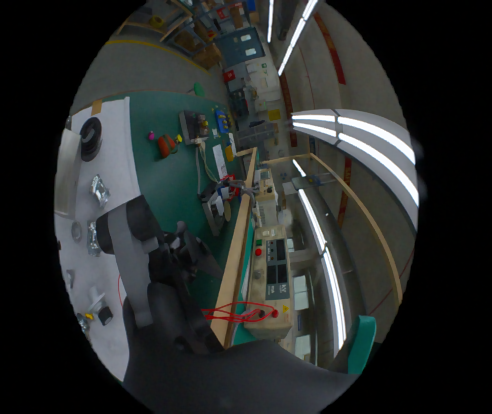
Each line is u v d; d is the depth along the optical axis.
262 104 4.425
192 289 0.557
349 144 0.402
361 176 1.338
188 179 0.656
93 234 0.109
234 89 4.448
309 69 2.074
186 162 0.645
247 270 0.406
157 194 0.432
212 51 1.778
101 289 0.109
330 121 0.561
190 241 0.098
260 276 0.381
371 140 0.210
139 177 0.342
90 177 0.119
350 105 1.076
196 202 0.715
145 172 0.371
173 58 1.159
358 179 1.463
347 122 0.346
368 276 0.952
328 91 1.692
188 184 0.652
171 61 1.133
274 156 5.555
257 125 4.695
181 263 0.103
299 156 1.615
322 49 0.828
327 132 0.609
